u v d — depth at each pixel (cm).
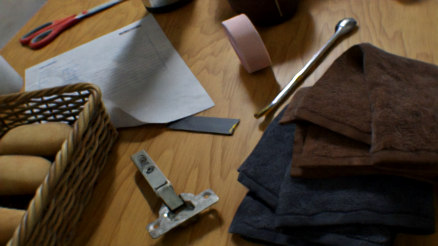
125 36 70.1
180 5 70.8
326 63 50.2
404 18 51.9
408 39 48.9
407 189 32.6
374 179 33.3
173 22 68.8
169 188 40.6
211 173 43.1
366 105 35.8
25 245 35.3
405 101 34.3
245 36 48.3
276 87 49.7
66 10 86.4
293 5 57.4
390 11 53.8
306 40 54.6
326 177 34.5
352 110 35.6
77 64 68.0
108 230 41.7
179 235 38.9
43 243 37.3
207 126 48.0
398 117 33.0
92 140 45.1
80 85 48.4
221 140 46.1
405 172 32.4
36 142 47.7
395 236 31.7
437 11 51.0
